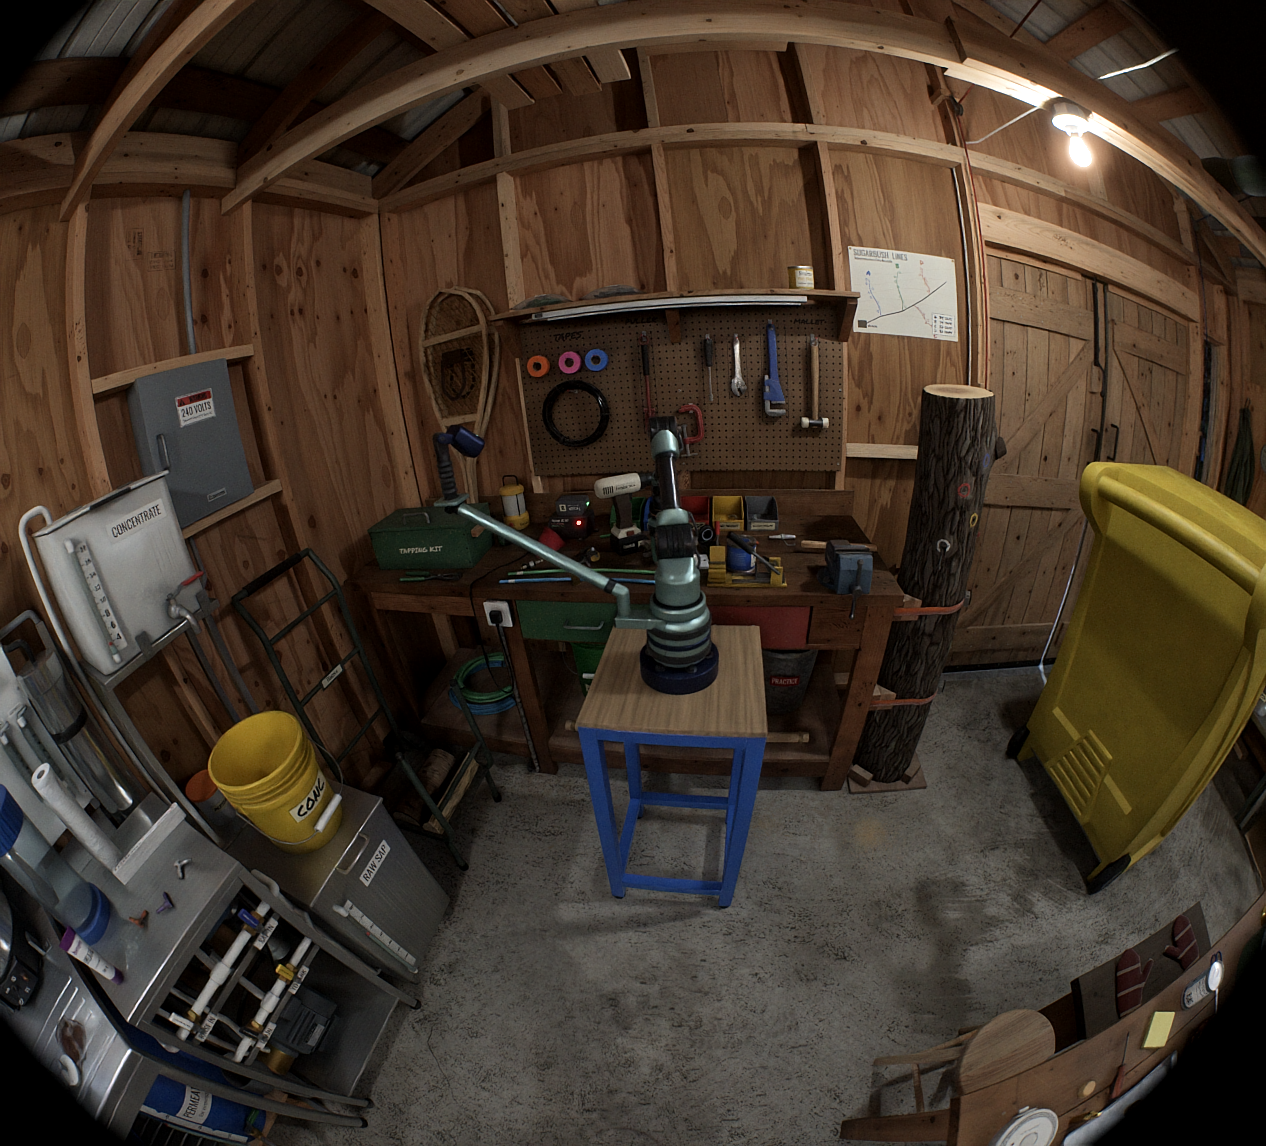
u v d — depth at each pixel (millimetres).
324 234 1375
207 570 1095
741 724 866
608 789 1040
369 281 1662
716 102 1197
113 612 555
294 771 771
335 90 875
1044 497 1514
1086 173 777
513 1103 618
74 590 468
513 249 1565
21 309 340
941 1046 482
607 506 1918
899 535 1783
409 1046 752
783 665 1600
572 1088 674
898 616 1224
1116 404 1223
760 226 1408
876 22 414
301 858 784
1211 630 473
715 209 1415
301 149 780
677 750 1634
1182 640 590
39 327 419
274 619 1365
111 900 343
